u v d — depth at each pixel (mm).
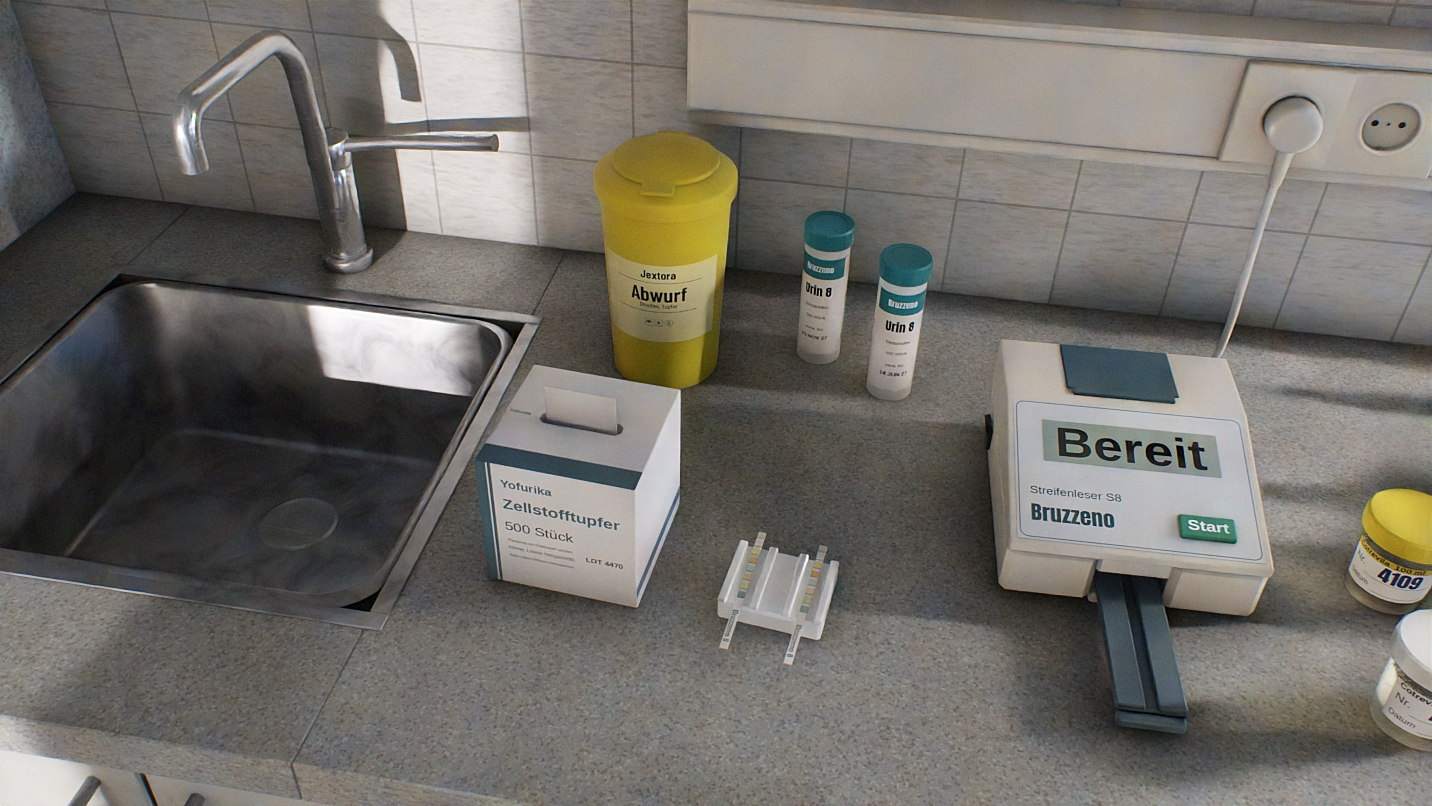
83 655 803
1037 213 1102
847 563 881
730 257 1189
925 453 980
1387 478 968
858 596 856
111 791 838
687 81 1031
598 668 801
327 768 738
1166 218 1083
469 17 1089
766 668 804
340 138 1108
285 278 1165
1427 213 1039
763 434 995
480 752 748
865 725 769
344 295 1141
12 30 1176
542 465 793
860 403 1030
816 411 1020
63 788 847
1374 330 1112
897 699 786
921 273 955
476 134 1069
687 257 953
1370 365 1087
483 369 1140
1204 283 1114
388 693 782
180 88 1189
